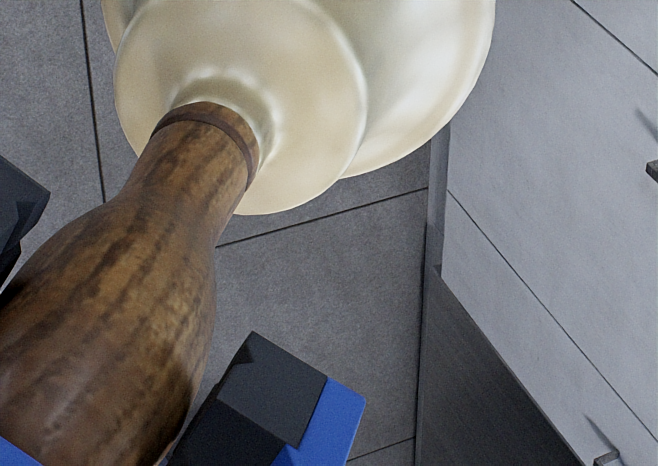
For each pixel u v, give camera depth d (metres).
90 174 1.702
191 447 0.121
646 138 1.360
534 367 1.711
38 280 0.133
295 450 0.119
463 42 0.252
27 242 1.699
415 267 2.113
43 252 0.141
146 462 0.127
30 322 0.126
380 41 0.222
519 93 1.595
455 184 1.821
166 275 0.141
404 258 2.089
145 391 0.127
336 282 2.037
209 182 0.173
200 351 0.141
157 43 0.205
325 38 0.205
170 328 0.136
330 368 2.128
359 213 1.990
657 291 1.398
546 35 1.507
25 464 0.085
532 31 1.535
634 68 1.355
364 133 0.215
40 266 0.137
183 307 0.140
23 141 1.624
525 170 1.622
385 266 2.076
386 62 0.224
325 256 1.997
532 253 1.650
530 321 1.694
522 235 1.665
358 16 0.216
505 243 1.715
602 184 1.459
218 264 1.893
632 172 1.398
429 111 0.257
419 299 2.156
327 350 2.103
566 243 1.563
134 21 0.207
